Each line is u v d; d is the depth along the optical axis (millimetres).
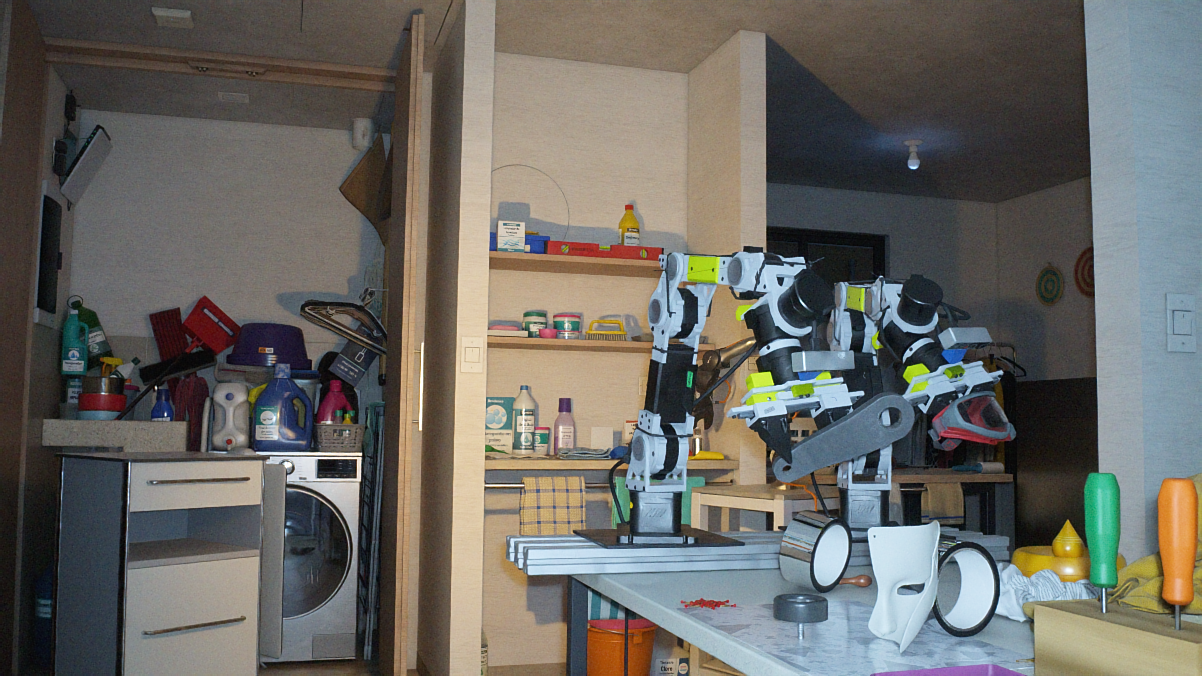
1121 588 1101
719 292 3865
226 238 4788
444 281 3700
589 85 4131
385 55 4080
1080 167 5681
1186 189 2049
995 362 6092
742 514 3624
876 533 1212
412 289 3486
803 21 3672
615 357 4078
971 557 1193
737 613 1293
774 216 6194
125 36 3870
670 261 1653
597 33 3823
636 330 4111
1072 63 4030
